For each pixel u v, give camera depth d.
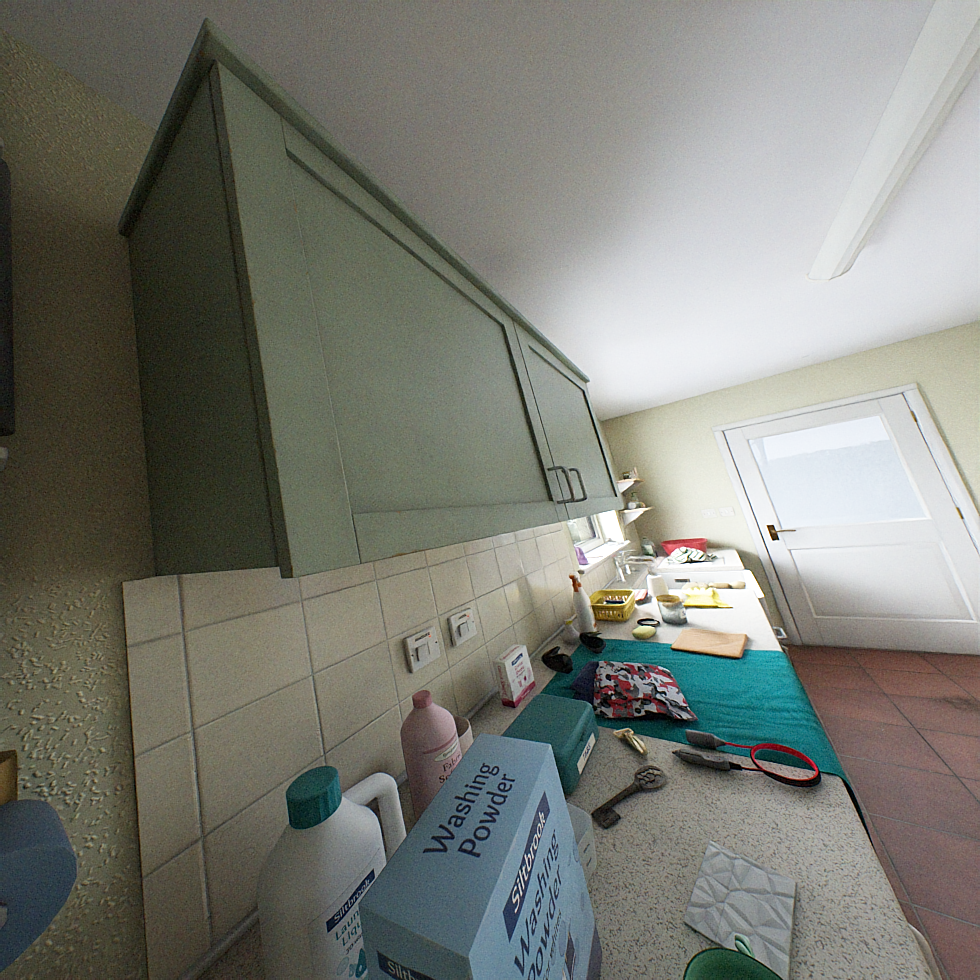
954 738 1.375
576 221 0.894
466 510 0.453
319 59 0.531
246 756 0.443
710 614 1.202
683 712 0.668
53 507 0.378
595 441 1.220
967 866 0.940
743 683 0.753
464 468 0.492
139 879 0.353
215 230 0.328
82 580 0.379
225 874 0.398
